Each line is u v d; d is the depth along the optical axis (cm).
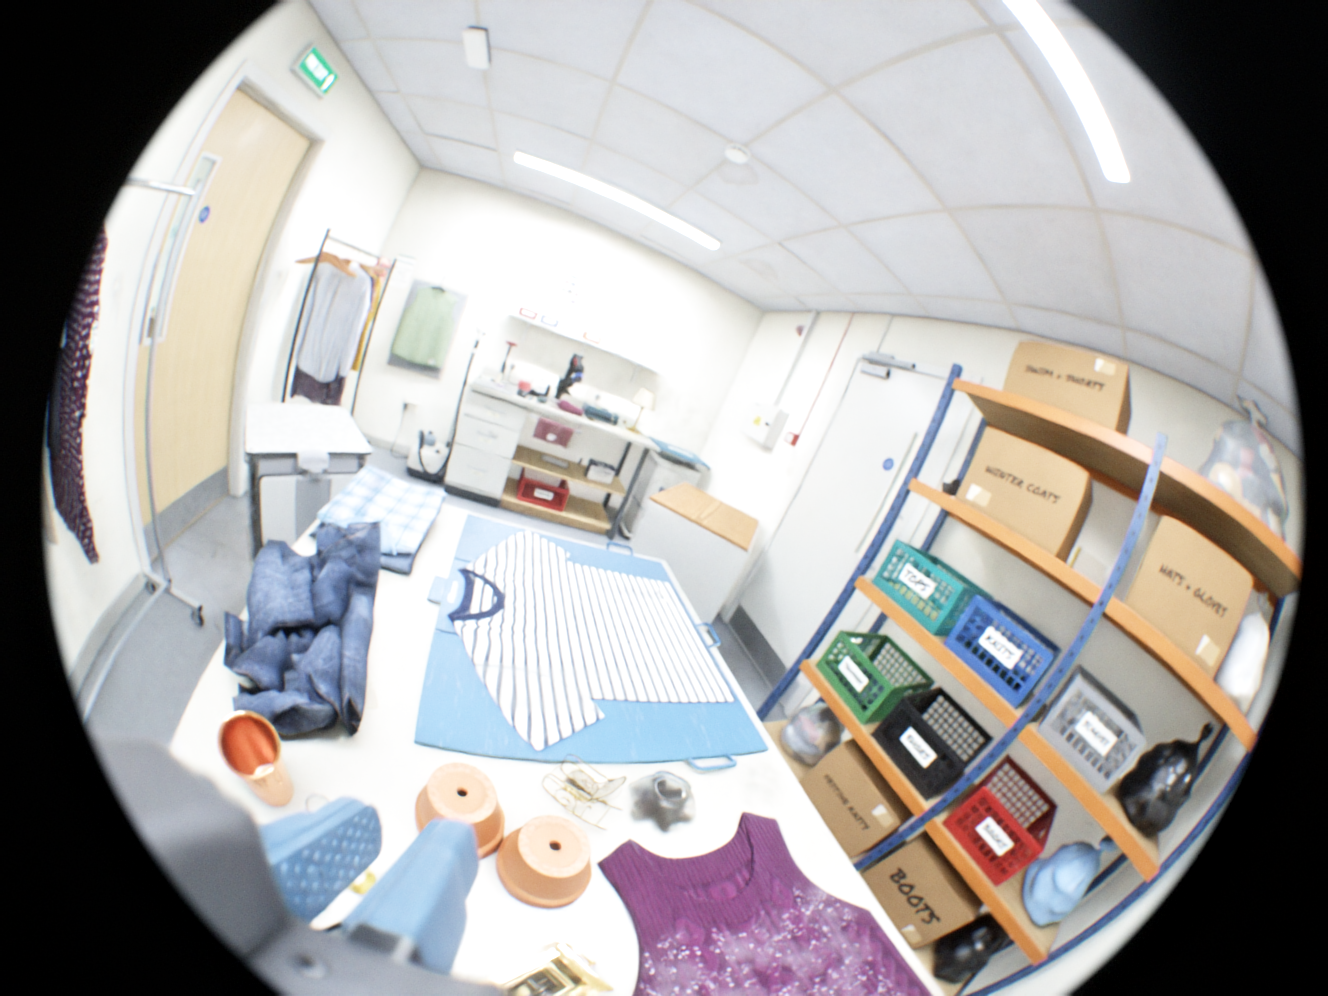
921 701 122.2
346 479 85.0
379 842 5.4
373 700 38.2
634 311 312.9
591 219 265.0
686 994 16.6
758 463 300.2
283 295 121.1
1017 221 69.9
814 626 209.1
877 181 98.3
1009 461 98.8
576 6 46.3
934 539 155.1
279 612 30.8
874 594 133.7
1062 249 63.6
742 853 39.4
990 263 100.9
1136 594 49.7
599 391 330.3
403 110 106.4
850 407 228.0
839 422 233.9
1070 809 54.1
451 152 169.3
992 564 128.2
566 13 49.6
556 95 102.1
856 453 215.9
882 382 207.9
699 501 250.6
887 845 85.3
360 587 48.5
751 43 55.1
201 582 76.8
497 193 232.1
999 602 114.7
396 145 143.4
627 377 335.2
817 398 257.4
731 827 44.2
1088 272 61.1
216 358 86.6
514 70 82.7
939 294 150.2
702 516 221.7
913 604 119.7
